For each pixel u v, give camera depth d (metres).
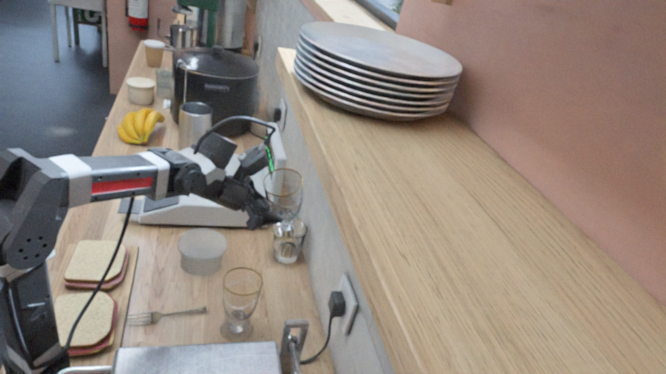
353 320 0.840
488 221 0.353
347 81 0.457
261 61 2.219
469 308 0.262
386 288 0.262
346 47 0.533
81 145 3.127
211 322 0.963
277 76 1.764
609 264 0.337
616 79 0.355
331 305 0.854
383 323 0.260
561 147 0.404
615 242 0.348
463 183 0.402
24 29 4.825
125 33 3.706
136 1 3.450
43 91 3.696
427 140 0.471
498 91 0.492
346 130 0.447
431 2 0.645
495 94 0.496
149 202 1.188
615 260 0.347
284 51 0.644
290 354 0.763
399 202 0.349
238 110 1.654
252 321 0.989
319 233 1.086
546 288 0.294
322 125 0.445
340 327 0.906
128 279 0.994
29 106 3.436
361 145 0.424
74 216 1.153
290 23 1.576
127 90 1.876
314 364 0.928
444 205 0.360
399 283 0.267
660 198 0.316
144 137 1.517
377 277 0.272
